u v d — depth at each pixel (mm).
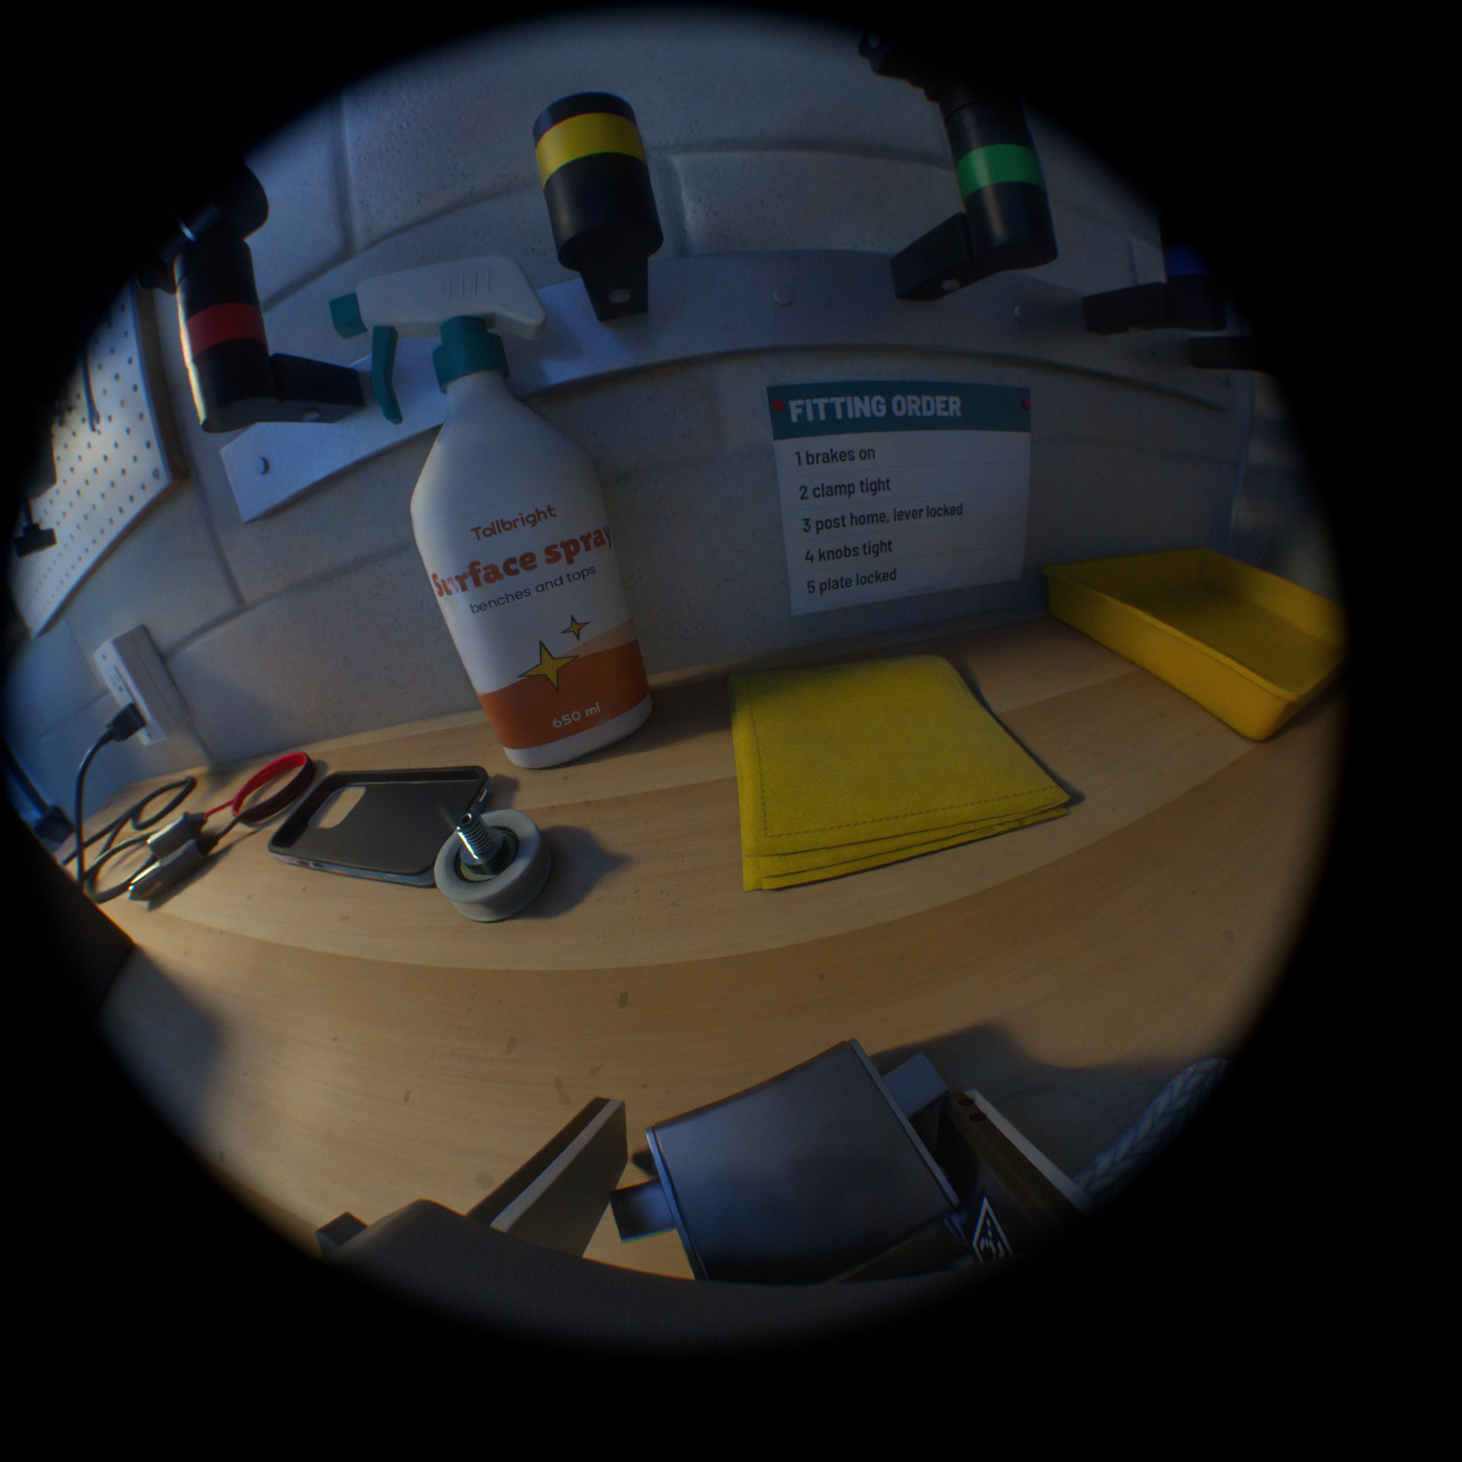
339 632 270
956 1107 53
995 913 107
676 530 256
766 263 165
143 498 169
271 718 302
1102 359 175
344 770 263
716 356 197
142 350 118
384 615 267
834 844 143
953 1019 84
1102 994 70
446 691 300
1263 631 162
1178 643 148
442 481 153
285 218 118
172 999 94
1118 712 162
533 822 169
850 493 245
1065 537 263
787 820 157
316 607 258
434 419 195
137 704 233
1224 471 217
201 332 76
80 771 165
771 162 142
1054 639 236
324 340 171
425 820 200
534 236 161
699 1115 62
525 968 126
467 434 152
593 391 212
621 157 76
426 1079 89
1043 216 74
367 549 245
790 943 120
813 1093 62
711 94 115
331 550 240
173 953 117
